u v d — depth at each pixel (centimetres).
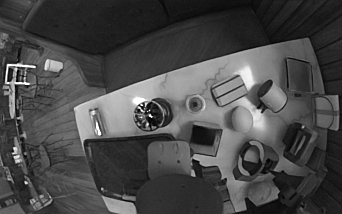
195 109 28.7
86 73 67.7
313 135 16.6
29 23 27.5
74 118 156.5
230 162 35.1
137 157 44.2
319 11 13.3
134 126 44.8
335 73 15.7
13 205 132.9
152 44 72.4
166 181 9.1
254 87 33.4
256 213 11.8
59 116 169.4
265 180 30.6
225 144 35.9
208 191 7.7
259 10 52.4
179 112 40.3
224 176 35.5
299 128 21.0
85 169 152.8
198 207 6.3
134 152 44.5
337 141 14.9
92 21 45.3
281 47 29.7
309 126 25.6
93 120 45.2
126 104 45.7
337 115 13.0
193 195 7.4
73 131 157.8
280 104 24.2
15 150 105.4
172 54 68.9
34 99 207.4
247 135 33.9
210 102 37.5
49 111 181.0
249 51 33.6
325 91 23.0
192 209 6.1
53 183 195.1
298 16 25.9
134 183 18.8
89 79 69.3
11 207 117.6
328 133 21.2
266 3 42.7
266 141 31.7
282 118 30.0
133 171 19.5
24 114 238.6
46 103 185.0
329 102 16.8
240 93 32.9
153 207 6.4
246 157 33.6
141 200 6.9
